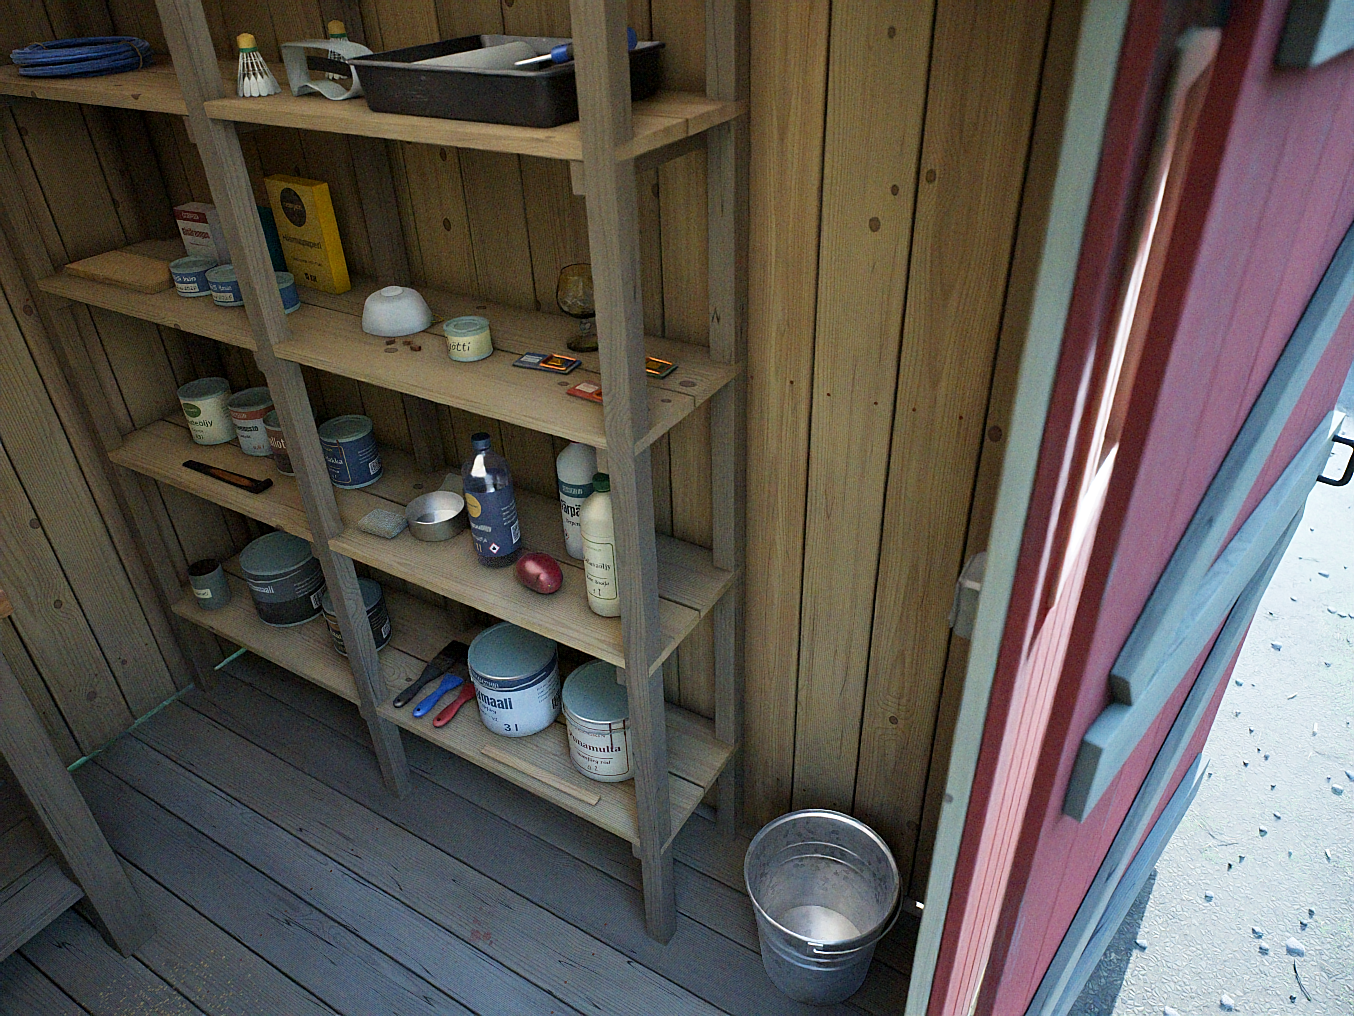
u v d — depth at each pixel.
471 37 1.404
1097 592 0.769
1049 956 1.290
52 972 1.864
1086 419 0.785
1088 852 1.212
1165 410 0.694
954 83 1.144
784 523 1.620
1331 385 1.352
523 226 1.605
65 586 2.170
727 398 1.493
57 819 1.676
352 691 2.077
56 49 1.597
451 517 1.842
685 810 1.778
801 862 1.873
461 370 1.468
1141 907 1.910
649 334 1.576
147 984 1.837
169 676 2.469
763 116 1.290
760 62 1.256
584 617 1.578
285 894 1.995
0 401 1.953
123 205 2.063
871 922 1.820
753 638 1.799
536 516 1.843
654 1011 1.761
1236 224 0.656
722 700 1.858
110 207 2.040
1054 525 0.784
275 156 1.848
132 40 1.730
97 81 1.580
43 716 2.205
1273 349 0.924
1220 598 1.117
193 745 2.362
